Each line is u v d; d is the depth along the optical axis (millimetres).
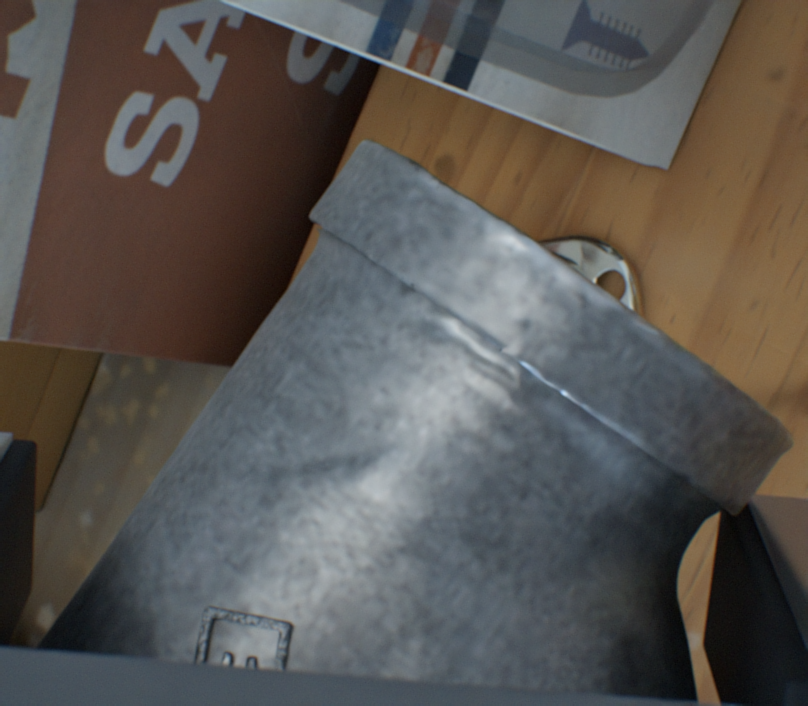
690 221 313
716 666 162
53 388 421
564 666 142
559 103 301
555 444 141
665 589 151
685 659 152
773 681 140
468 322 140
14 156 301
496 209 331
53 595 431
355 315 145
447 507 141
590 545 144
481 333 140
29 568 166
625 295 315
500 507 141
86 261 322
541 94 299
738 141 310
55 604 431
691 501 148
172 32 315
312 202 359
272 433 146
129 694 68
